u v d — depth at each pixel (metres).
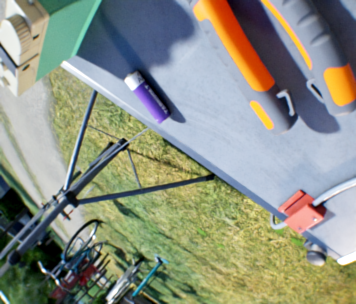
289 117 0.153
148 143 1.552
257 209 1.344
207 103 0.220
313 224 0.220
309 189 0.212
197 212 1.758
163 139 1.430
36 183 5.236
